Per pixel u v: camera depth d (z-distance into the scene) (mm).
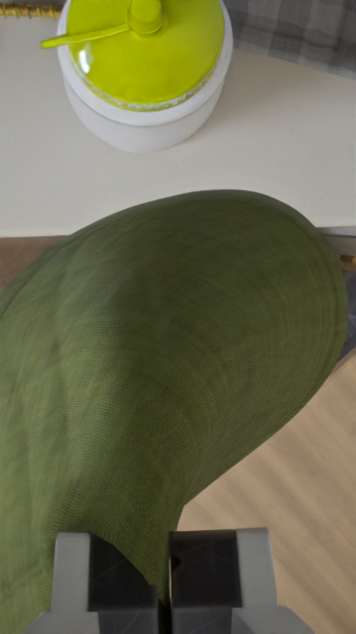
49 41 300
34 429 203
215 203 282
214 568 152
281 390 249
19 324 247
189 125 369
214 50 306
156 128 343
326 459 555
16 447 211
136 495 160
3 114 459
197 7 302
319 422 553
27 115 459
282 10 457
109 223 289
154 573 150
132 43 300
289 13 457
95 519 159
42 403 206
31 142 460
